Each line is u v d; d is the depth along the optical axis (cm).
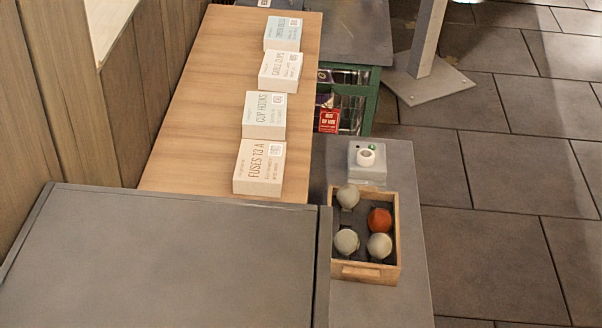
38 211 60.0
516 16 423.2
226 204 62.1
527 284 245.3
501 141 315.2
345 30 208.5
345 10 219.6
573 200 284.4
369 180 156.6
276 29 131.4
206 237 58.6
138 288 53.7
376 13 219.1
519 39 398.4
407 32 397.4
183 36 122.1
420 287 132.2
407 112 330.0
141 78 95.4
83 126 72.4
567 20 423.8
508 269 250.7
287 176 100.7
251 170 96.6
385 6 223.6
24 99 57.0
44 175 63.0
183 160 102.3
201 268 55.7
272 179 95.3
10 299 52.1
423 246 141.2
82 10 68.9
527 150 310.7
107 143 81.5
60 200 61.3
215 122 110.7
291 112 114.3
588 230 270.0
